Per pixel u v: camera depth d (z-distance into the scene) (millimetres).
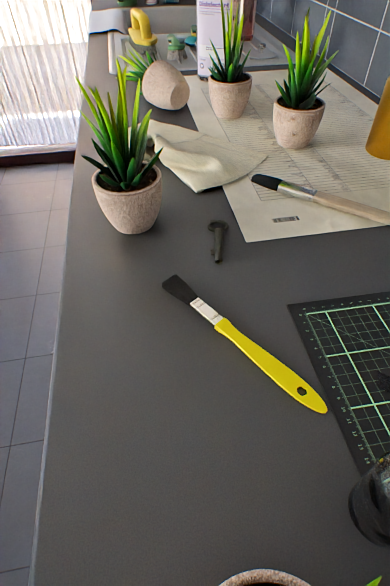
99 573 225
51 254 1879
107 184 422
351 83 839
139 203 412
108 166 407
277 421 291
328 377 315
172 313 368
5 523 1061
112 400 304
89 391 310
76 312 370
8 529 1051
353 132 657
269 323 359
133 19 1046
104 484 260
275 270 411
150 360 331
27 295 1682
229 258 425
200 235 455
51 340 1508
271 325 358
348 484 259
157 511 248
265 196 514
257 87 821
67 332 353
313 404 298
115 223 440
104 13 1356
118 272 410
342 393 305
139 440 281
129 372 322
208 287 393
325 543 235
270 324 358
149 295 386
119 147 405
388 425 286
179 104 711
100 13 1366
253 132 659
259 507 250
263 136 647
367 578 223
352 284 396
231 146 616
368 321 358
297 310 368
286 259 424
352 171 561
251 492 256
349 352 333
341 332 349
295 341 344
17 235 1989
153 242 446
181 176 538
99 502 252
